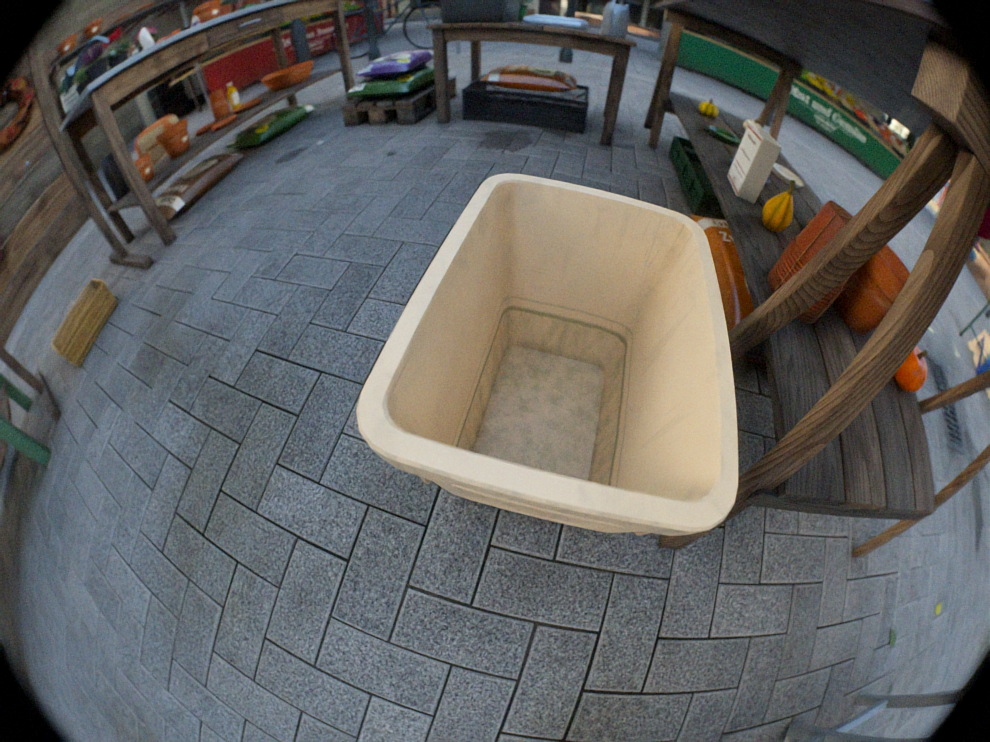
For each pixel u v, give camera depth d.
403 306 0.783
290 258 0.888
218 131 1.079
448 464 0.238
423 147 1.251
